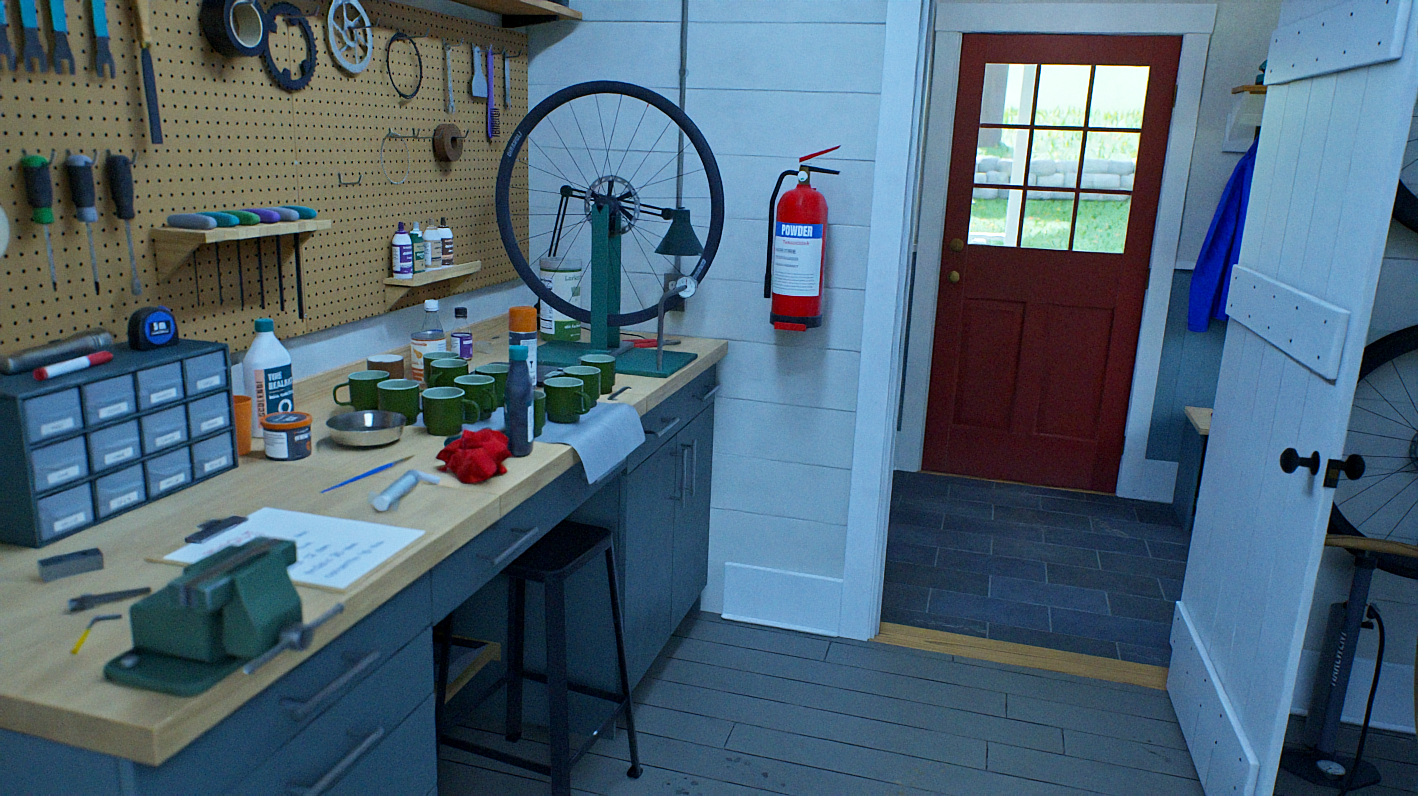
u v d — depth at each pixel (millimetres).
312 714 1333
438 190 2644
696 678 2938
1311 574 1961
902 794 2445
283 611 1125
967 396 4743
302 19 2060
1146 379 4481
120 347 1679
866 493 3083
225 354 1743
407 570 1456
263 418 1850
